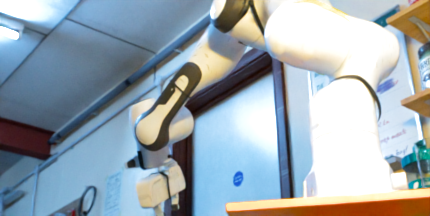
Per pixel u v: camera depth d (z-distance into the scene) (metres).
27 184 4.841
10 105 4.242
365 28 1.019
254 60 2.802
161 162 1.595
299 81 2.509
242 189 2.785
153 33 3.456
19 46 3.562
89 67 3.788
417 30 1.969
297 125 2.444
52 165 4.513
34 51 3.613
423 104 1.793
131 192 3.412
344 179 0.802
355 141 0.901
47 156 4.567
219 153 3.010
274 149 2.681
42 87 4.013
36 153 4.512
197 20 3.344
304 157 2.360
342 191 0.794
